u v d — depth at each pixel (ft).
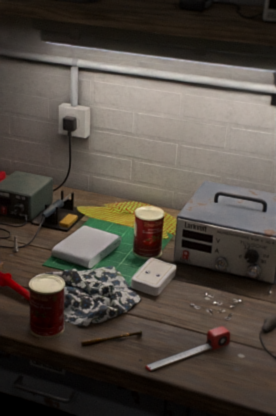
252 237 5.679
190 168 6.779
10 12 5.891
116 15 5.559
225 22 5.401
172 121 6.661
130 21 5.532
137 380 4.828
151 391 4.818
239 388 4.712
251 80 6.237
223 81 6.222
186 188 6.877
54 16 5.756
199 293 5.684
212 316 5.413
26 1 5.903
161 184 6.963
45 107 7.118
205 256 5.908
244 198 5.987
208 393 4.659
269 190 6.568
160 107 6.652
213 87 6.387
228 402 4.610
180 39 5.752
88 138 7.070
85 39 6.090
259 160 6.491
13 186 6.682
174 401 4.776
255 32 5.213
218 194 6.062
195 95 6.479
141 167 6.973
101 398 5.204
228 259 5.838
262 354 5.031
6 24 6.924
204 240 5.851
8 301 5.516
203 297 5.636
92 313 5.265
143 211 6.090
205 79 6.273
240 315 5.436
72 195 6.773
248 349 5.075
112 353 4.988
